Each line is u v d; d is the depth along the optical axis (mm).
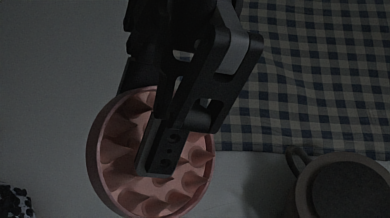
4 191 607
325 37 770
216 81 277
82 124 686
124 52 741
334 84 733
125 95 350
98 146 339
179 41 306
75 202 637
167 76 304
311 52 757
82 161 662
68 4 776
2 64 722
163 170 328
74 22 761
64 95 704
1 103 694
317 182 588
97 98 705
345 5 800
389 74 746
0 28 749
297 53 754
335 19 787
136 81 372
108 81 718
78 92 708
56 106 696
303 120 704
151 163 322
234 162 672
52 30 752
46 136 675
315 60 750
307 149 683
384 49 766
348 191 585
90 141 347
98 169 338
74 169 656
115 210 351
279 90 721
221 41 262
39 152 664
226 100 286
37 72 719
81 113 693
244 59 271
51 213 629
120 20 767
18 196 608
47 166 656
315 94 723
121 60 735
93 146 342
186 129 295
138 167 330
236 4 285
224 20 273
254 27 772
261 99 716
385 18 793
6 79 711
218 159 673
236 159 674
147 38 367
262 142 685
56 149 667
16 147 666
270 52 751
